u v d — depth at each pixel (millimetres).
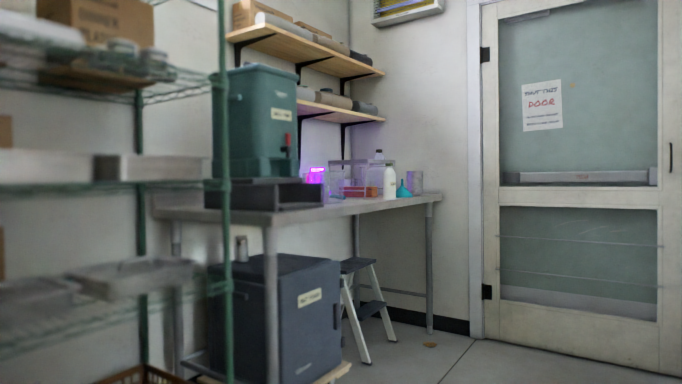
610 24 2249
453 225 2659
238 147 1620
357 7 3015
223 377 1616
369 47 2968
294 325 1670
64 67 1282
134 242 1708
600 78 2281
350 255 3072
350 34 3055
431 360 2293
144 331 1701
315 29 2474
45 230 1444
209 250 2019
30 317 1004
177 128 1874
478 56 2528
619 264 2256
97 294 1198
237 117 1619
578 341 2280
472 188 2571
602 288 2303
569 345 2305
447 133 2664
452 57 2632
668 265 2051
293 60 2482
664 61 2038
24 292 1065
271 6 2379
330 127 2862
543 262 2468
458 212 2638
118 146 1654
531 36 2470
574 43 2346
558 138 2405
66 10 1263
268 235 1438
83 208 1546
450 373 2140
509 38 2539
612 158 2179
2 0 1344
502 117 2482
